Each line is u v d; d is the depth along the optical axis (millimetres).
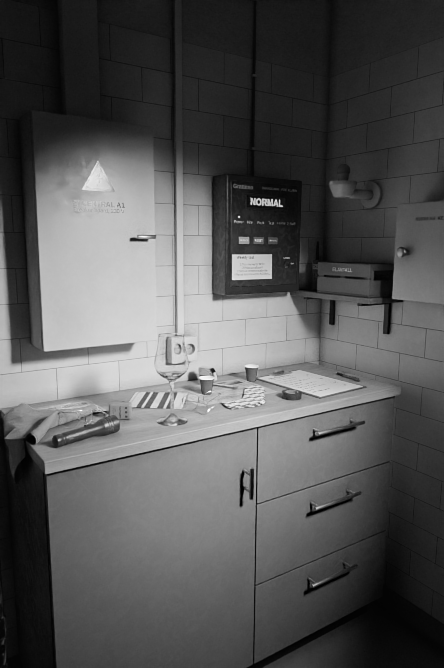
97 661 1329
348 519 1787
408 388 1856
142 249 1563
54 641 1262
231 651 1577
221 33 1756
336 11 1976
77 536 1251
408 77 1747
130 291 1561
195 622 1485
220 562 1504
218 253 1825
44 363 1590
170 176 1729
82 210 1449
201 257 1836
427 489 1828
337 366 2133
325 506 1649
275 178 1859
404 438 1890
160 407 1555
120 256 1528
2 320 1507
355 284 1804
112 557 1311
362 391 1748
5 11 1401
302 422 1604
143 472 1325
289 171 1992
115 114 1601
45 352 1587
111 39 1562
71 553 1249
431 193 1715
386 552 2006
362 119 1920
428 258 1606
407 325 1837
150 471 1335
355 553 1834
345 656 1809
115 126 1467
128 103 1618
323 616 1787
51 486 1198
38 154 1367
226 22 1760
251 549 1563
